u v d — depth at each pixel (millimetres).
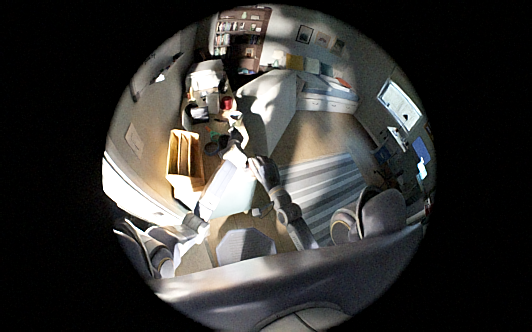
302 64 2237
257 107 1139
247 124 1351
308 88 2020
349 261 71
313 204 1539
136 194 241
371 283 57
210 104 784
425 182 1357
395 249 74
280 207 468
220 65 953
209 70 874
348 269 65
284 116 1735
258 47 1740
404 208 127
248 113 1231
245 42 1631
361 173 1979
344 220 212
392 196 142
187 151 628
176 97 768
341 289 56
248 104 1145
